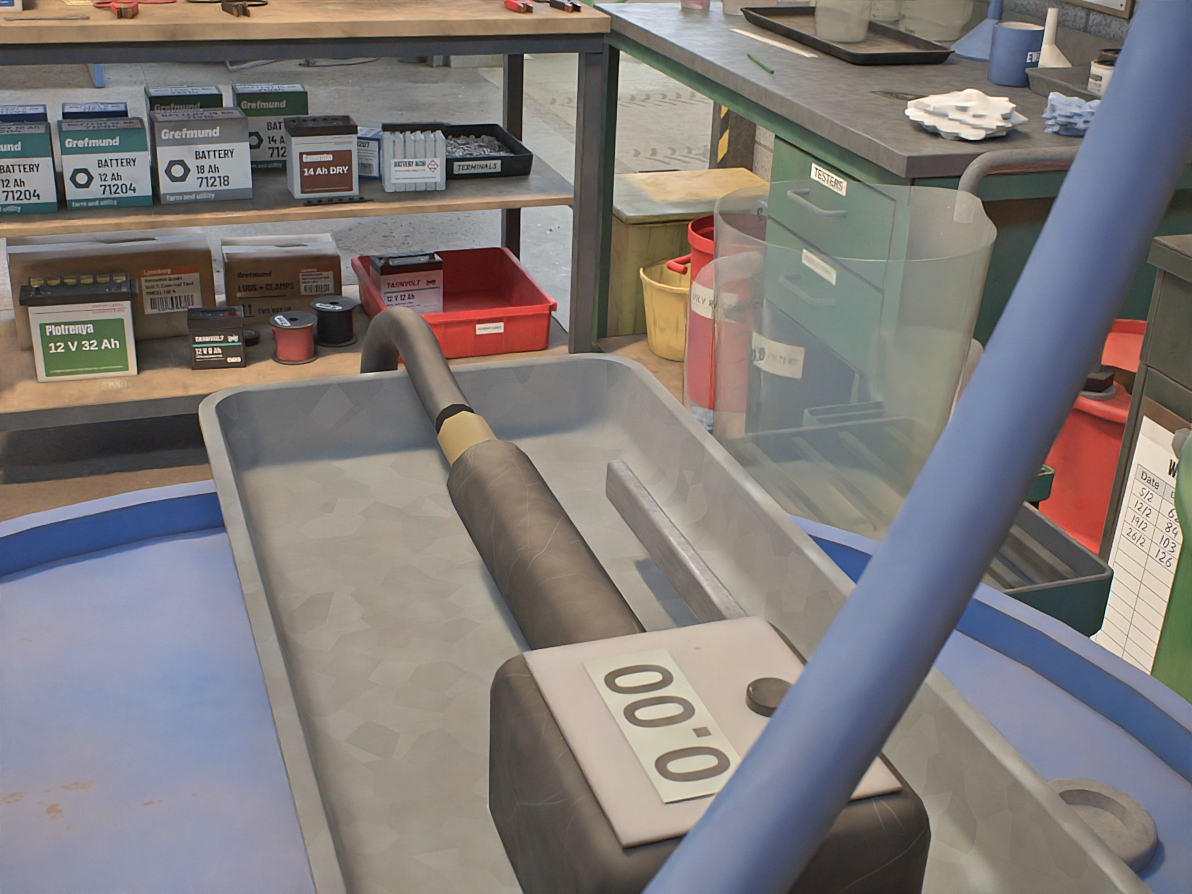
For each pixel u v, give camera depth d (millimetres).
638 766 351
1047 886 388
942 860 417
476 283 3531
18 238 3169
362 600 530
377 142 3096
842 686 186
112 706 499
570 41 2876
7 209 2793
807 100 2226
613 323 3502
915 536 192
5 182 2771
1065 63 2496
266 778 468
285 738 405
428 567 554
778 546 530
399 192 3051
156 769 470
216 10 2740
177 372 3018
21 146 2753
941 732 435
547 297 3206
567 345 3247
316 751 441
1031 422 194
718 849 178
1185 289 1484
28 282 2943
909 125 2099
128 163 2842
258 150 3134
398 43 2765
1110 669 517
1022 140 2042
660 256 3376
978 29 2614
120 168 2841
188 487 613
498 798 398
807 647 505
